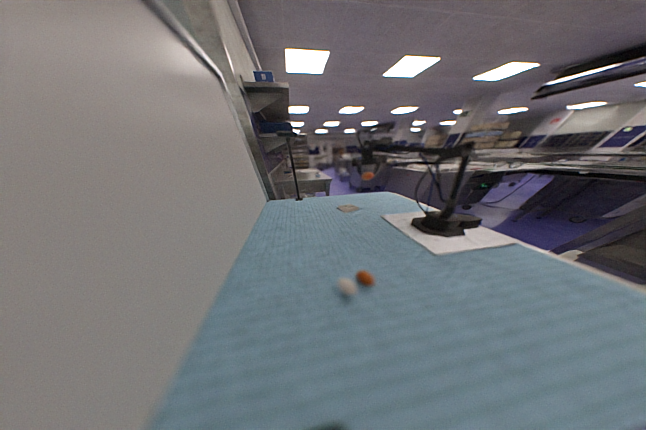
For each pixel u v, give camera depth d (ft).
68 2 0.621
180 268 0.923
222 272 1.342
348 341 0.891
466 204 7.346
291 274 1.400
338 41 5.202
